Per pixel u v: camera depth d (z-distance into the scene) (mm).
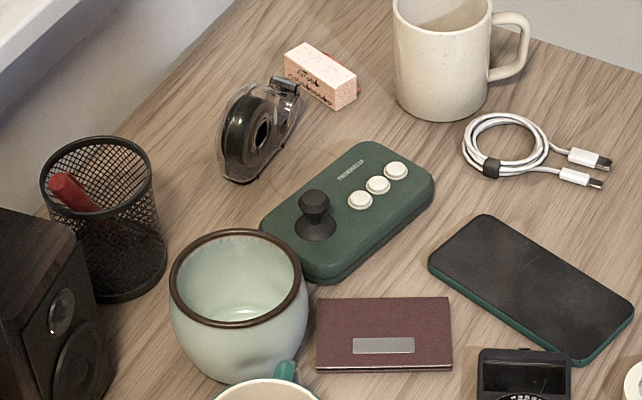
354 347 972
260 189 1102
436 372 964
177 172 1121
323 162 1121
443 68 1103
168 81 1203
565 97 1164
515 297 998
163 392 963
